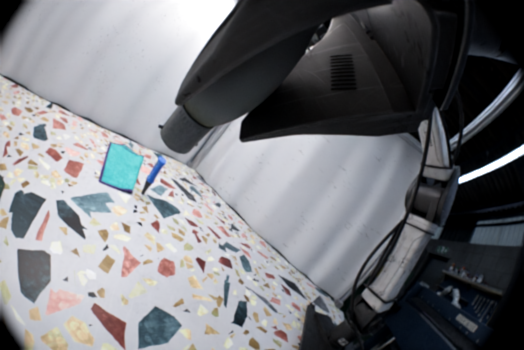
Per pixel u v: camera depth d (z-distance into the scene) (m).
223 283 0.302
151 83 0.522
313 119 0.061
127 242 0.217
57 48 0.144
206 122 0.072
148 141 0.656
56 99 0.245
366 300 0.219
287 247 0.701
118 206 0.265
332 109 0.057
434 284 1.404
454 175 0.147
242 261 0.437
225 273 0.339
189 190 0.634
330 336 0.230
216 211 0.646
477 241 0.870
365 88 0.050
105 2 0.167
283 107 0.070
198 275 0.277
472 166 1.097
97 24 0.208
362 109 0.050
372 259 0.515
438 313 0.254
